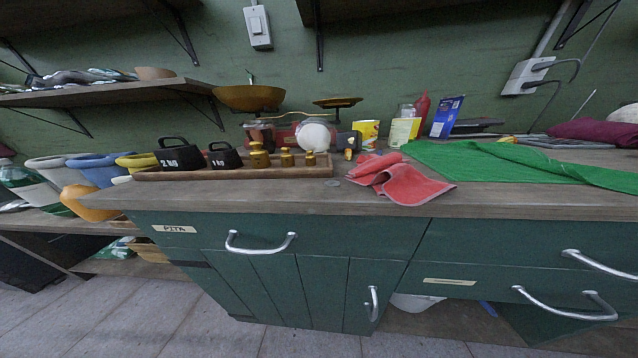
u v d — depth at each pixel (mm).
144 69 464
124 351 588
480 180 215
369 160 282
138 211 261
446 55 528
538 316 460
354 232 235
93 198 232
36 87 551
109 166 693
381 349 557
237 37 557
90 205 242
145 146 862
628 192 168
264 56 580
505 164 271
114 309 727
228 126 748
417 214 184
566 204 157
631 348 468
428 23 490
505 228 200
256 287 392
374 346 565
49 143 920
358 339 585
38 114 818
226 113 714
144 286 825
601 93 542
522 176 221
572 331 395
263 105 479
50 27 586
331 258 282
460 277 273
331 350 561
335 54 556
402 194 186
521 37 487
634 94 534
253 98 440
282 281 356
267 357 553
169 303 739
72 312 724
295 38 543
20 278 781
